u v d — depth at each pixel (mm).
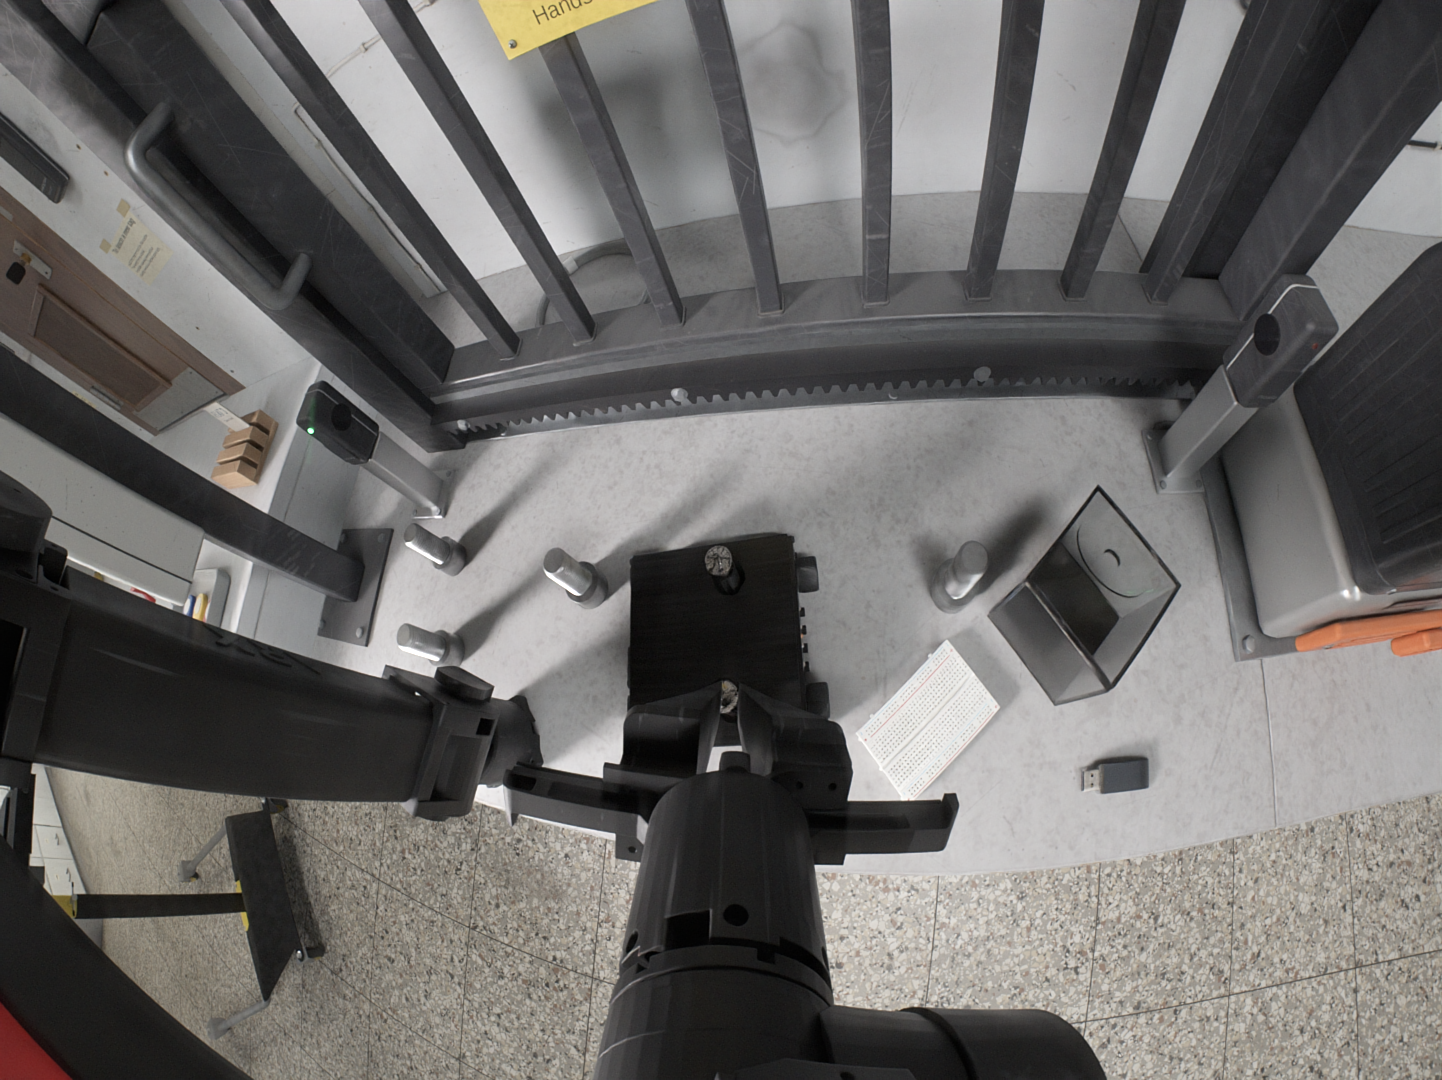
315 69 192
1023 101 167
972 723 269
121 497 238
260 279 254
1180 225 186
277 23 162
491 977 790
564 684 382
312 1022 840
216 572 445
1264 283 171
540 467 468
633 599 345
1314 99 103
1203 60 209
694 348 352
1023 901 570
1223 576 228
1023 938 546
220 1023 833
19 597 68
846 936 651
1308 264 143
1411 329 83
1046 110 319
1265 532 196
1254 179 156
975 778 263
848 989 615
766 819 129
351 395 594
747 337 338
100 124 155
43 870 416
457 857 909
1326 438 142
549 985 757
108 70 137
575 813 162
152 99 161
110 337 510
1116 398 304
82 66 125
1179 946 421
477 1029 752
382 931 891
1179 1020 370
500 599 431
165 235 361
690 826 128
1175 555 252
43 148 227
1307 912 323
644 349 362
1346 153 92
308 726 172
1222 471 246
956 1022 73
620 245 534
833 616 334
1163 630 241
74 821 1699
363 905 929
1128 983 438
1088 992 463
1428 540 81
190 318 488
